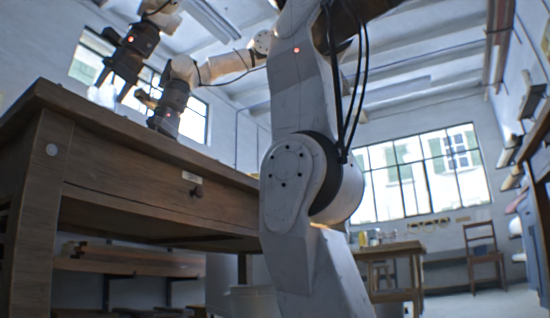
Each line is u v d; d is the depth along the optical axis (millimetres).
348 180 491
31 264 383
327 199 462
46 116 452
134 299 2584
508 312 1826
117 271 2087
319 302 432
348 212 538
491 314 1906
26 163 422
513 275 3364
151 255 2417
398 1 564
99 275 2352
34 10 2191
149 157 655
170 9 724
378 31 3407
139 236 1198
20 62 2058
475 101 4308
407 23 3254
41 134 440
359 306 433
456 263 3674
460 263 3646
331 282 432
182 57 893
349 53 3800
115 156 578
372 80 4223
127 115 2982
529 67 2296
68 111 470
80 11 2627
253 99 4813
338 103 485
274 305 1261
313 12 565
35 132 436
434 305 2924
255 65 977
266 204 474
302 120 543
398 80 4335
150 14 727
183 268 2660
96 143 545
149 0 717
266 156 512
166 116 862
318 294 437
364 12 582
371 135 5078
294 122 552
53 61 2331
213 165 775
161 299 2847
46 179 435
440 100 4580
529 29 2045
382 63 3974
